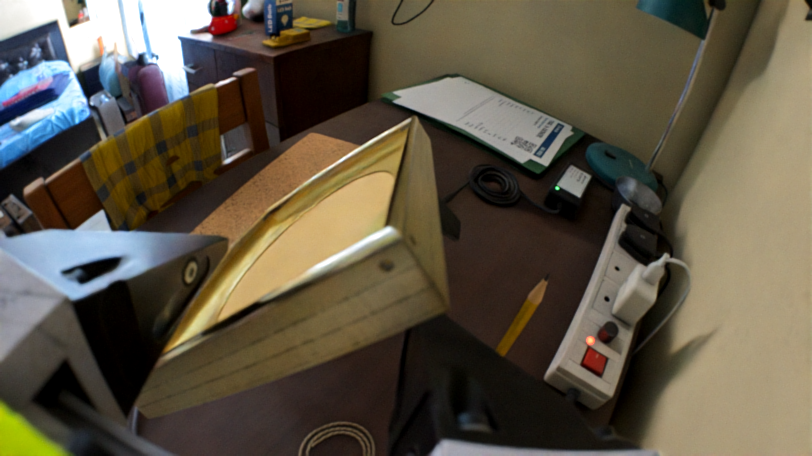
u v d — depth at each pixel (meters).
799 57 0.187
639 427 0.265
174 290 0.072
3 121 1.078
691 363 0.241
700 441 0.160
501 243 0.408
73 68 2.029
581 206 0.480
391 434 0.072
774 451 0.092
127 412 0.053
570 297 0.360
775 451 0.092
